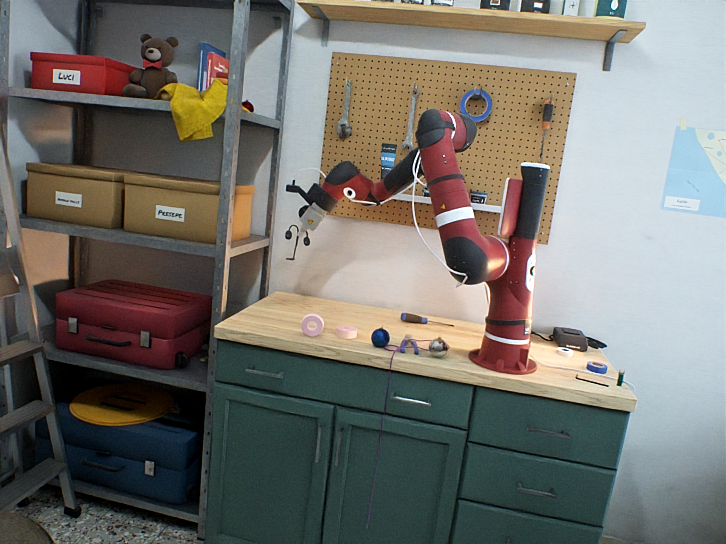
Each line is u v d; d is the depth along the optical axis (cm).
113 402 225.3
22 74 202.8
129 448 206.1
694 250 198.2
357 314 207.9
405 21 200.3
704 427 207.1
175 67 225.0
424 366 162.9
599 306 207.7
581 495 161.1
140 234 194.5
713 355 202.5
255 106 221.2
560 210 205.1
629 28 174.6
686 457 210.1
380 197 190.9
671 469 211.9
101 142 236.7
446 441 166.5
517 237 161.8
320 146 218.7
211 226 190.5
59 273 238.8
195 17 220.2
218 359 176.9
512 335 163.4
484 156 205.2
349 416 171.3
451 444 166.3
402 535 175.3
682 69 189.8
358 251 222.4
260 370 174.7
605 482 159.1
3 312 194.7
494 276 160.7
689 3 186.1
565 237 206.2
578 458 159.5
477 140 204.8
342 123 210.8
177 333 200.5
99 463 210.0
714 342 201.7
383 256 220.7
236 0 169.6
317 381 171.5
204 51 199.8
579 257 206.4
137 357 200.9
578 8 183.6
